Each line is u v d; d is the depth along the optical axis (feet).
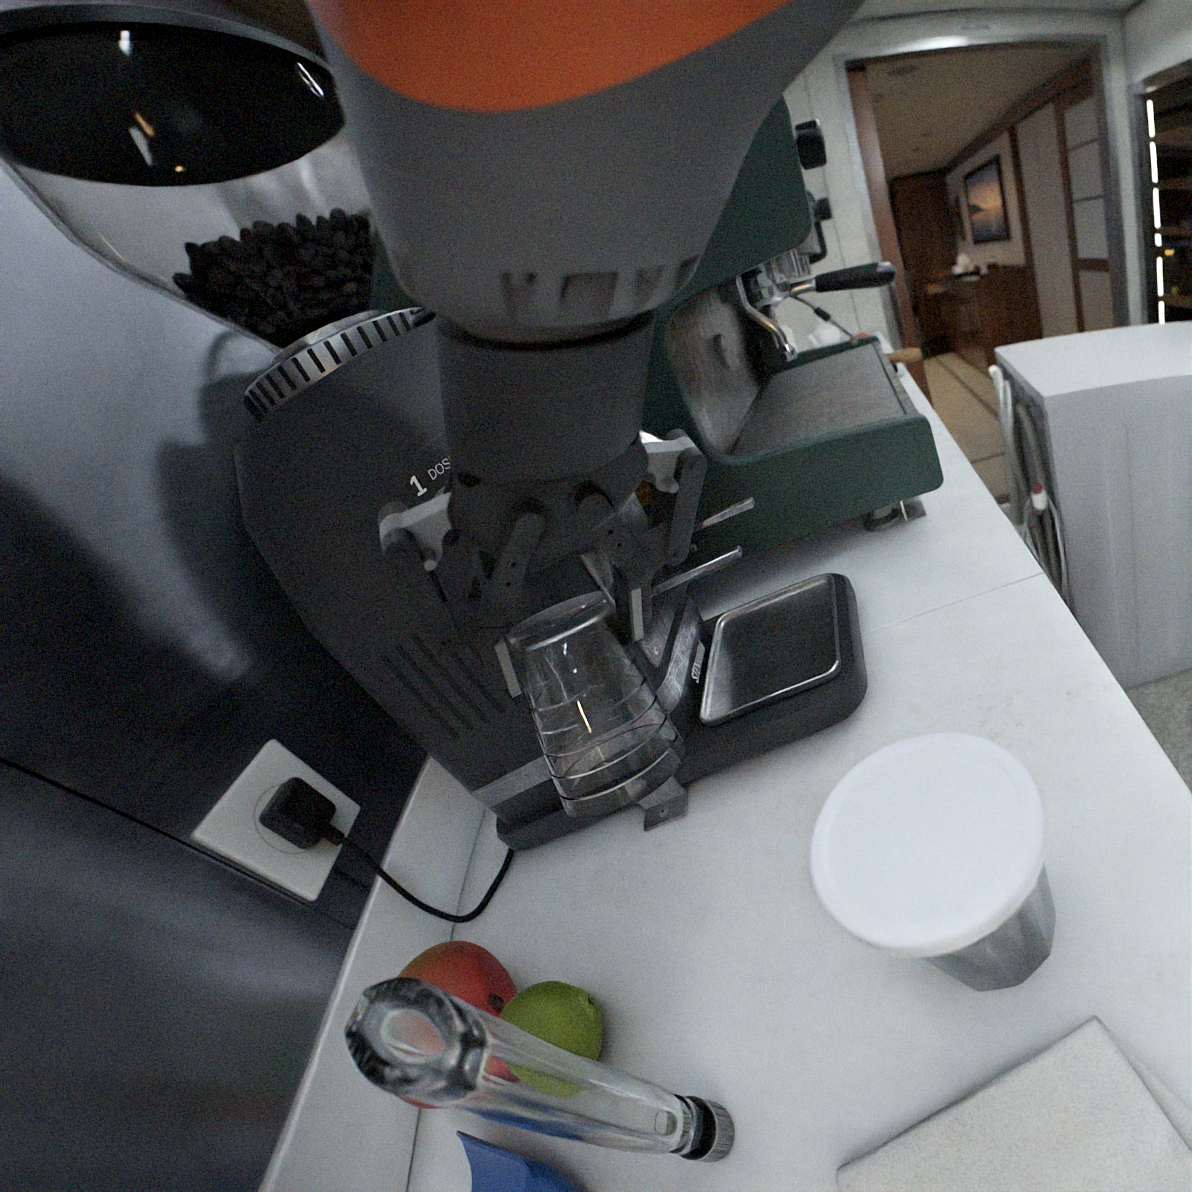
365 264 0.322
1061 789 1.049
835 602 1.360
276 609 0.453
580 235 0.220
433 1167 0.407
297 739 0.480
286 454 0.291
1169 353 3.859
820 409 1.971
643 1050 0.686
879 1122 0.645
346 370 0.311
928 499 1.979
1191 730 4.955
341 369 0.305
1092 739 1.127
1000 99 7.308
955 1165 0.578
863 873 0.569
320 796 0.482
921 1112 0.658
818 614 1.344
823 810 0.628
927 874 0.565
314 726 0.529
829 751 1.158
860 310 5.582
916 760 0.675
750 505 1.139
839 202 4.560
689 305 1.545
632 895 0.910
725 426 1.848
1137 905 0.877
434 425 0.443
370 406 0.354
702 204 0.296
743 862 0.969
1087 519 3.971
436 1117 0.477
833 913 0.534
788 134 0.828
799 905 0.903
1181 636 5.146
